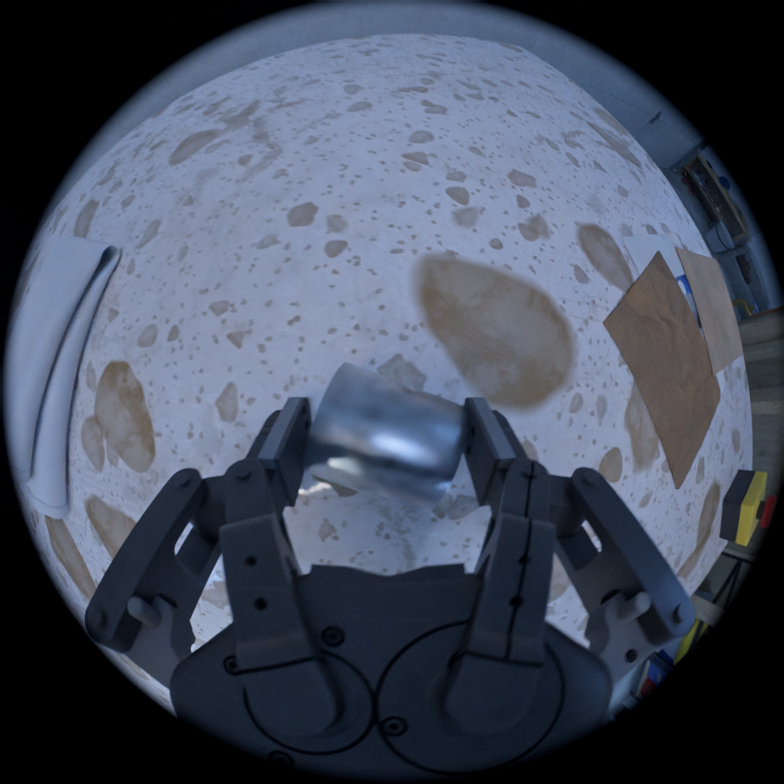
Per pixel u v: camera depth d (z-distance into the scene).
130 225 0.129
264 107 0.143
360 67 0.154
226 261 0.134
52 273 0.087
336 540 0.129
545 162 0.156
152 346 0.127
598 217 0.156
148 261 0.129
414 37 0.169
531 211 0.150
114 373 0.123
